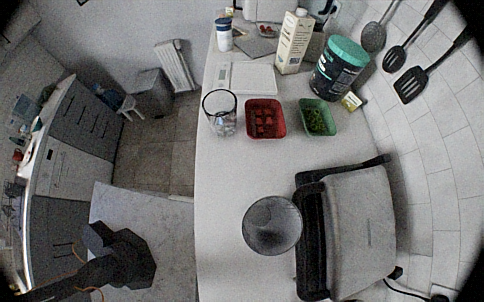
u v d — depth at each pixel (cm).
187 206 36.5
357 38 34.0
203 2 67.9
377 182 21.4
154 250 32.0
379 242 17.2
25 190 31.9
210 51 53.0
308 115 38.7
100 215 34.8
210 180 34.9
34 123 43.8
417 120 19.9
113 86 128.6
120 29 71.2
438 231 11.3
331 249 19.2
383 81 29.2
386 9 17.3
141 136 141.8
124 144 139.4
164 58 101.8
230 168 35.8
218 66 46.3
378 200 20.2
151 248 32.1
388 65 22.9
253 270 27.2
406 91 21.8
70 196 67.2
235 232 30.6
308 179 29.7
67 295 8.2
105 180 109.6
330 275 17.6
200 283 26.0
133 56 100.1
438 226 11.7
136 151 135.9
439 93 12.2
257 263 27.8
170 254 31.8
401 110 24.8
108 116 114.6
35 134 46.7
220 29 42.3
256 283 25.9
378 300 18.5
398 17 15.1
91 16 50.0
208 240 30.0
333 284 16.3
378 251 16.6
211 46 54.5
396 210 26.1
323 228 25.0
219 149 37.6
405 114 23.6
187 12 73.6
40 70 50.7
